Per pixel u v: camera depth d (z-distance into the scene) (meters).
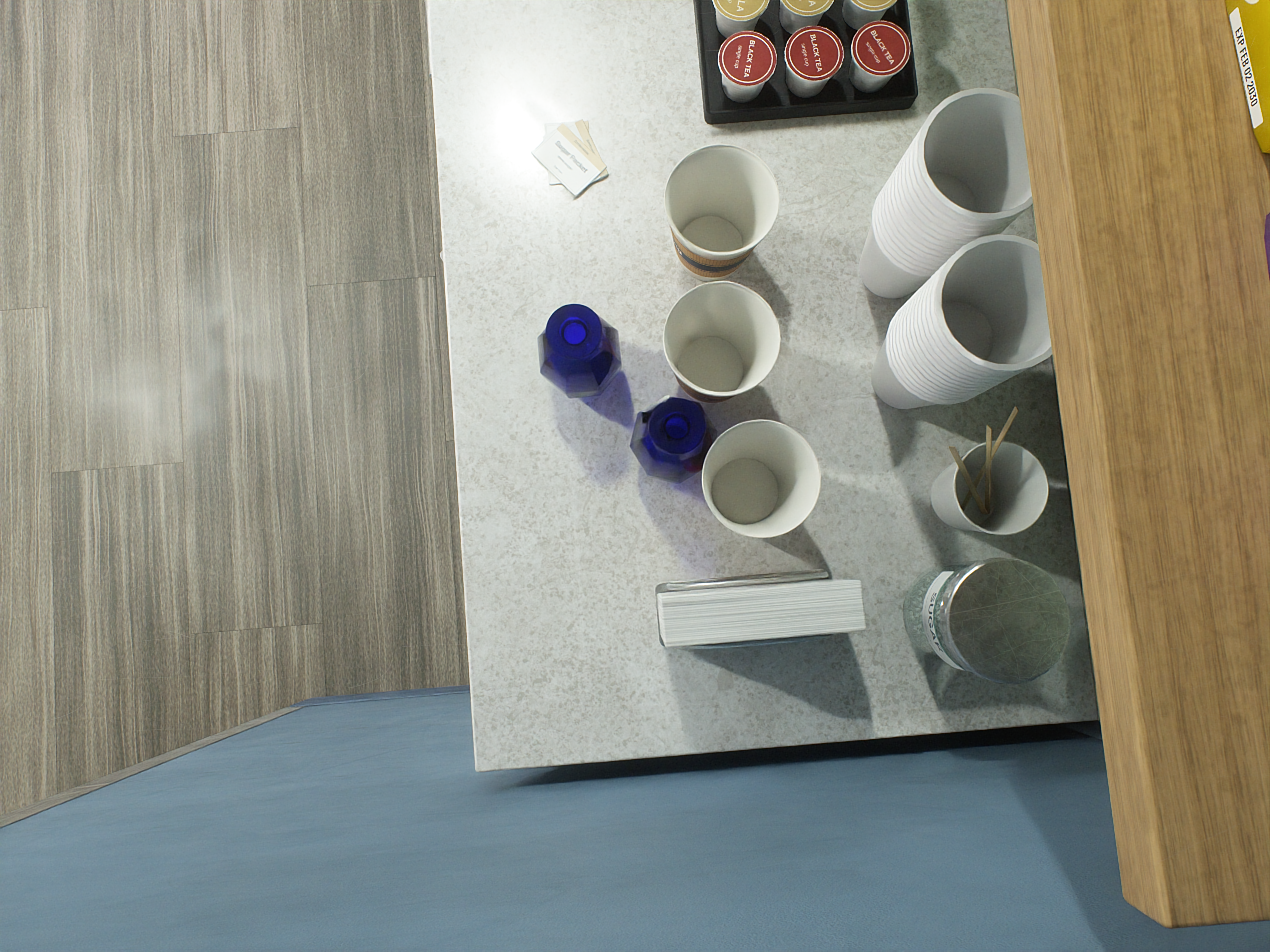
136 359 1.743
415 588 1.700
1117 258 0.342
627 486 0.816
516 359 0.827
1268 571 0.331
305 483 1.719
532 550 0.810
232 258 1.763
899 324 0.682
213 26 1.810
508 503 0.814
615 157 0.846
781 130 0.849
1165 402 0.337
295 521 1.712
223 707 1.678
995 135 0.647
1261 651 0.328
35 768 1.667
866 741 0.890
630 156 0.846
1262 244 0.343
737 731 0.794
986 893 0.476
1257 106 0.342
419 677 1.684
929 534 0.812
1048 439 0.820
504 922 0.491
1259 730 0.325
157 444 1.727
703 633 0.676
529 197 0.842
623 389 0.824
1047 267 0.365
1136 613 0.329
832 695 0.797
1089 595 0.353
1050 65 0.351
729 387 0.820
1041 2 0.354
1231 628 0.329
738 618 0.677
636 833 0.639
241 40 1.807
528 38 0.858
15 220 1.770
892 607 0.805
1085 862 0.509
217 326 1.749
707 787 0.756
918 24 0.859
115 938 0.515
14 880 0.650
